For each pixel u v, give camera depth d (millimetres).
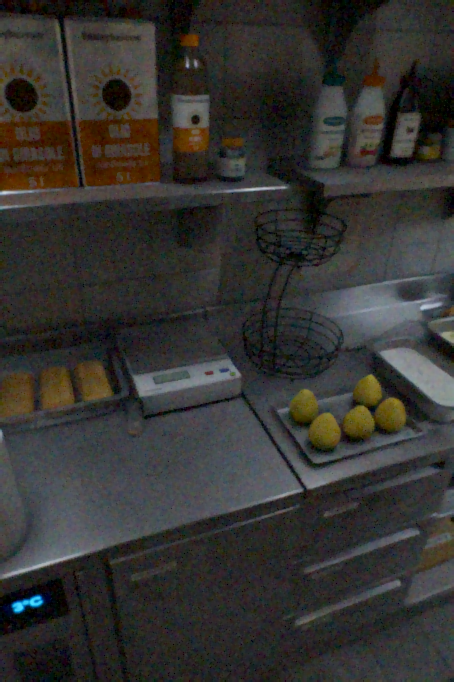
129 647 1061
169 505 966
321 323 1616
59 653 1018
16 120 896
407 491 1196
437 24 1314
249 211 1390
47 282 1286
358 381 1340
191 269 1416
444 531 1631
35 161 940
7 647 953
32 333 1321
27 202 905
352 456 1094
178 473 1038
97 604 983
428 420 1207
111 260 1318
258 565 1080
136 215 1281
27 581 852
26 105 890
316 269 1572
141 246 1328
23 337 1304
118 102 941
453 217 1672
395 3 1246
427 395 1186
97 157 975
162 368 1231
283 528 1043
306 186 1161
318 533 1147
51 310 1328
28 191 961
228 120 1244
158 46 1107
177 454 1086
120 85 928
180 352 1286
